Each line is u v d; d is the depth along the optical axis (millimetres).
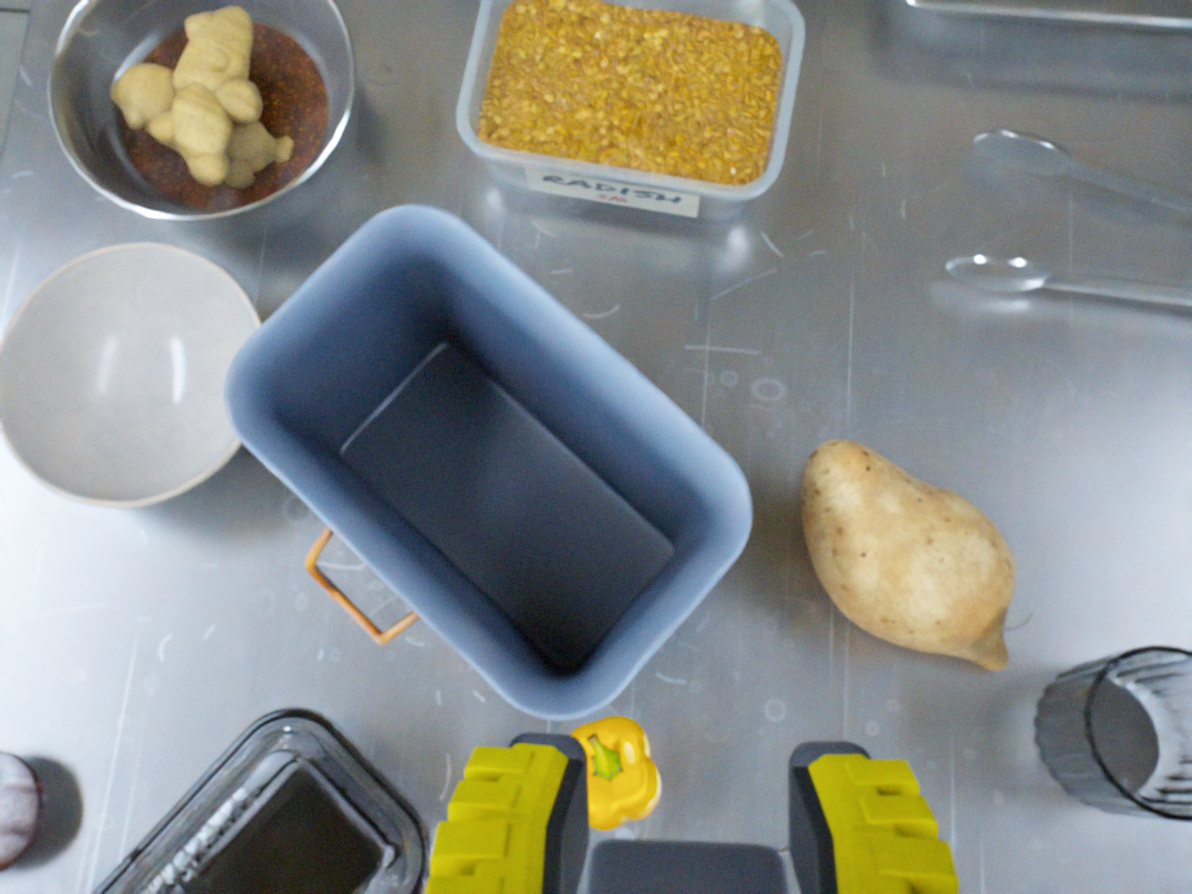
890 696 739
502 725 743
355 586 766
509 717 744
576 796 263
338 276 670
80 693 758
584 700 612
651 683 746
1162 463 766
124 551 777
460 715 746
